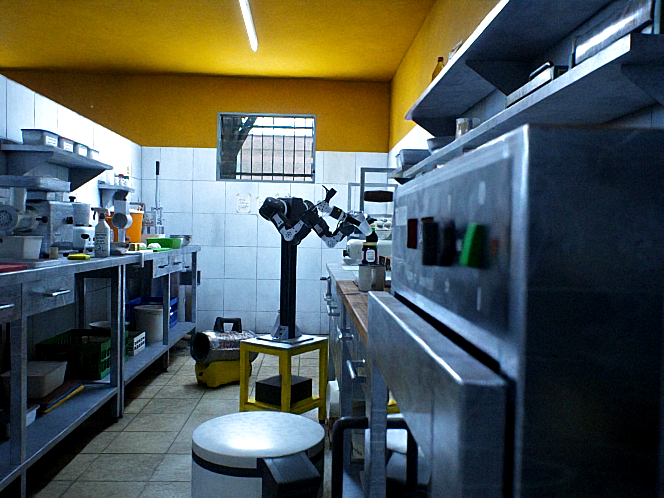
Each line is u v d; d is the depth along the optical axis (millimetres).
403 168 3315
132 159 5572
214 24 4385
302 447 1251
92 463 2611
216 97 5895
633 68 1049
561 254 323
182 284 5555
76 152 3715
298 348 3002
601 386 326
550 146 321
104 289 4869
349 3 3929
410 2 3891
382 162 5975
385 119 5969
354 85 5947
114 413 3150
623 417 327
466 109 2943
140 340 4048
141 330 4389
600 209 323
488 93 2601
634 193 323
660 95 1052
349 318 1841
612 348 325
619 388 326
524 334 323
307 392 3174
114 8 4106
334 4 3952
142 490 2354
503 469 327
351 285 1953
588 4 1583
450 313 479
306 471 1177
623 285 325
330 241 3232
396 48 4866
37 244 2611
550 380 324
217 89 5893
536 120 1572
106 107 5855
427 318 793
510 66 2115
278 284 5968
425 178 592
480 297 395
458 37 3226
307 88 5929
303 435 1307
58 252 2934
